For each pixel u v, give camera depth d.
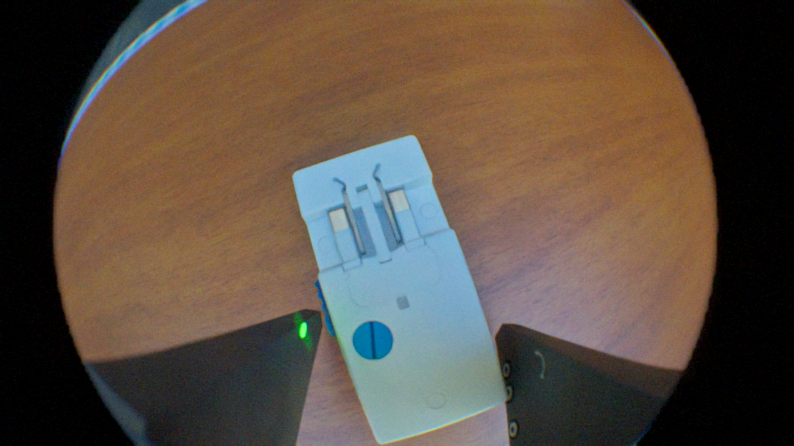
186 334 0.126
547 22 0.172
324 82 0.158
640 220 0.133
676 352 0.109
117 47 0.189
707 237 0.126
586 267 0.129
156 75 0.173
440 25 0.168
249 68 0.164
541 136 0.146
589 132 0.147
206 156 0.149
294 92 0.157
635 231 0.132
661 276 0.124
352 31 0.168
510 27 0.168
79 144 0.169
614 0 0.207
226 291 0.132
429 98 0.153
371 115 0.151
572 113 0.150
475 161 0.143
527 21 0.171
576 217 0.135
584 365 0.053
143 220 0.142
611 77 0.159
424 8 0.173
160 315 0.129
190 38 0.181
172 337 0.126
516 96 0.153
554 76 0.157
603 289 0.126
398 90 0.154
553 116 0.149
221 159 0.148
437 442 0.112
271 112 0.154
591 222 0.134
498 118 0.149
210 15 0.188
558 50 0.164
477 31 0.166
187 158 0.150
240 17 0.181
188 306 0.130
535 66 0.159
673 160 0.143
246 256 0.135
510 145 0.145
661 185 0.138
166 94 0.165
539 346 0.077
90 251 0.139
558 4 0.181
